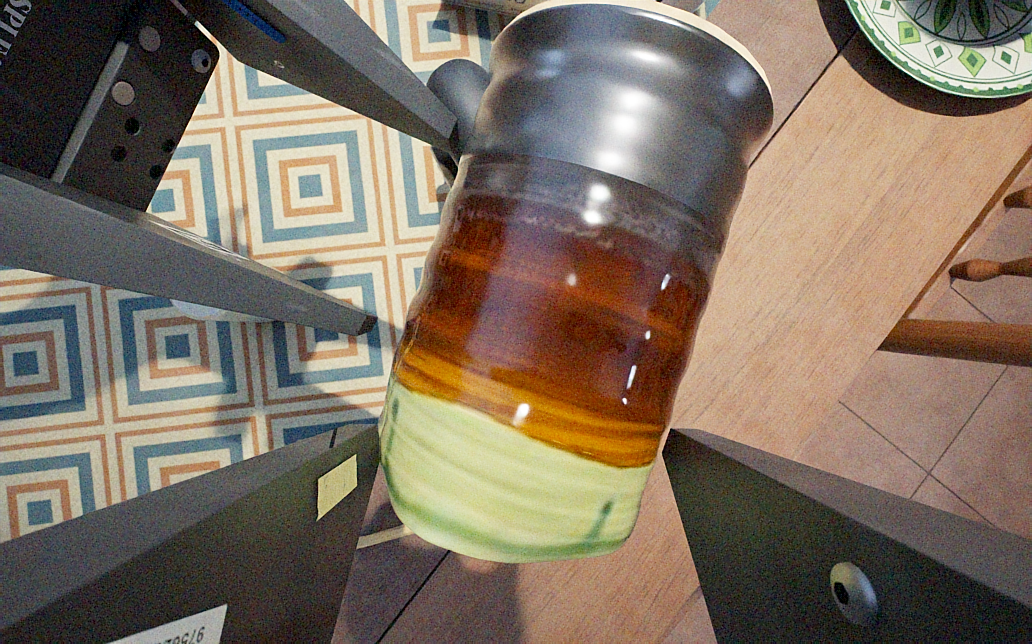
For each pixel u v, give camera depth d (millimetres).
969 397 1124
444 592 340
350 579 338
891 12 343
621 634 344
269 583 61
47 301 332
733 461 76
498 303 91
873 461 1112
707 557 86
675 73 89
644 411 95
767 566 66
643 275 90
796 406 352
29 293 332
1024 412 1129
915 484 1115
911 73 339
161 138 125
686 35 87
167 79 119
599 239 88
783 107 357
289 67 123
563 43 94
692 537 93
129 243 89
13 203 79
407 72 113
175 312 335
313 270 339
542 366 88
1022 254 1136
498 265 91
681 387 349
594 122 89
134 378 333
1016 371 1130
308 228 340
